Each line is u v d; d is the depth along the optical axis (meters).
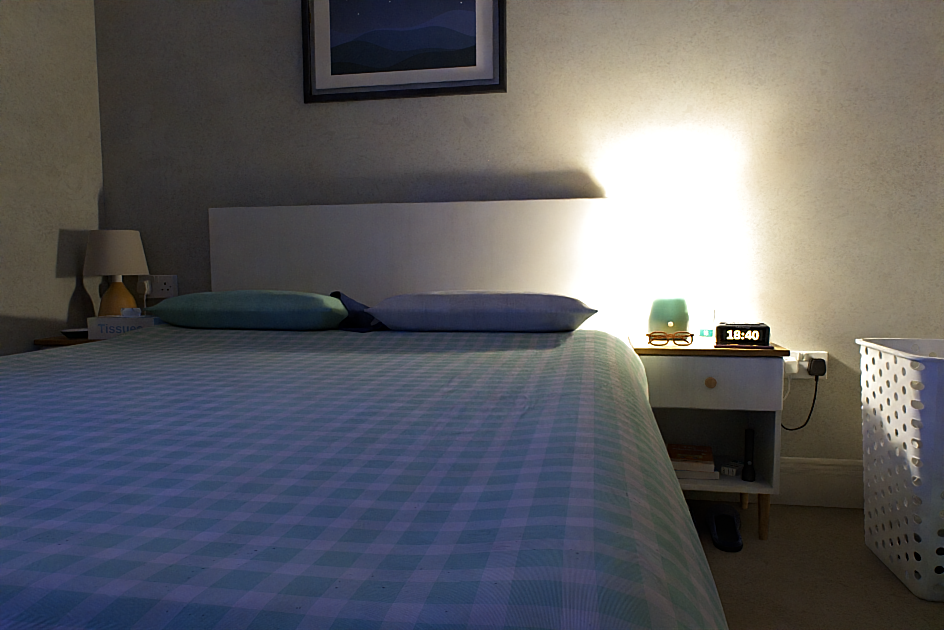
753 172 2.111
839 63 2.042
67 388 1.145
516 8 2.204
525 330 1.805
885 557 1.710
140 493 0.606
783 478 2.151
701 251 2.006
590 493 0.561
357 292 2.325
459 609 0.373
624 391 1.109
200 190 2.462
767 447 1.902
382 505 0.570
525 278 2.214
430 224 2.259
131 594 0.400
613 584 0.399
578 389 1.037
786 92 2.076
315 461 0.701
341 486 0.620
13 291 2.146
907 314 2.063
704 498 2.201
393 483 0.627
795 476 2.144
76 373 1.309
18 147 2.161
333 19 2.309
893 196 2.044
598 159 2.195
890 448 1.650
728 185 2.128
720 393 1.826
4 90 2.108
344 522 0.534
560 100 2.202
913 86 2.011
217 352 1.616
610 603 0.376
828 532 1.929
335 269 2.333
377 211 2.289
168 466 0.688
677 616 0.394
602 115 2.181
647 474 0.677
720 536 1.872
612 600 0.379
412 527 0.520
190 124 2.449
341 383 1.172
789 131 2.083
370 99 2.308
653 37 2.134
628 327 2.220
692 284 2.172
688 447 2.082
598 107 2.182
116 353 1.610
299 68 2.356
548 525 0.490
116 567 0.440
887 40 2.014
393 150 2.318
